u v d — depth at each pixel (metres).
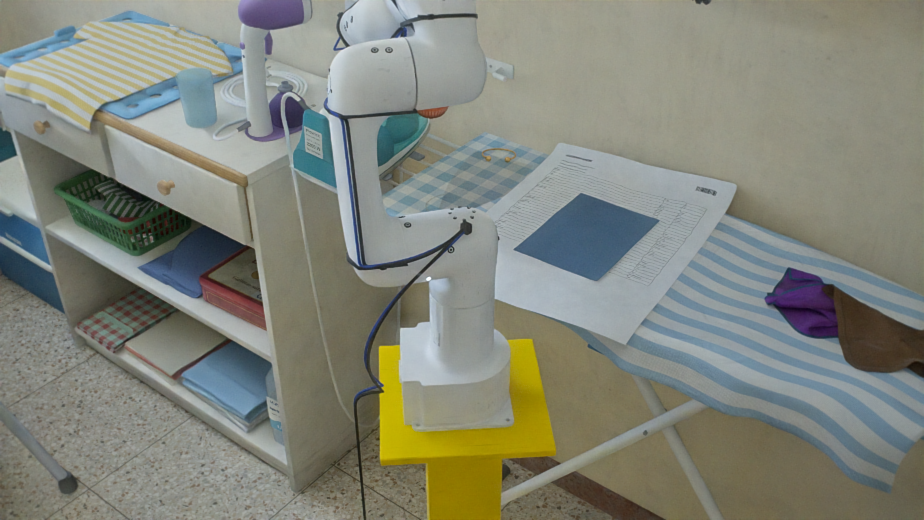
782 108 1.486
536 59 1.734
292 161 1.705
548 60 1.719
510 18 1.728
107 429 2.411
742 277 1.436
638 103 1.644
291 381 2.073
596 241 1.509
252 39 1.754
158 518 2.180
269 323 1.956
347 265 2.088
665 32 1.550
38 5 2.731
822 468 1.761
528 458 2.275
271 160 1.794
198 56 2.166
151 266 2.272
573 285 1.412
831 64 1.408
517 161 1.729
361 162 1.034
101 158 2.036
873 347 1.294
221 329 2.105
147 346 2.490
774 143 1.522
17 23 2.854
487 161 1.729
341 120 1.015
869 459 1.201
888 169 1.427
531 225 1.550
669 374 1.310
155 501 2.221
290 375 2.063
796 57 1.435
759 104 1.507
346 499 2.225
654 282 1.425
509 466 2.308
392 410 1.251
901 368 1.259
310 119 1.575
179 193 1.903
